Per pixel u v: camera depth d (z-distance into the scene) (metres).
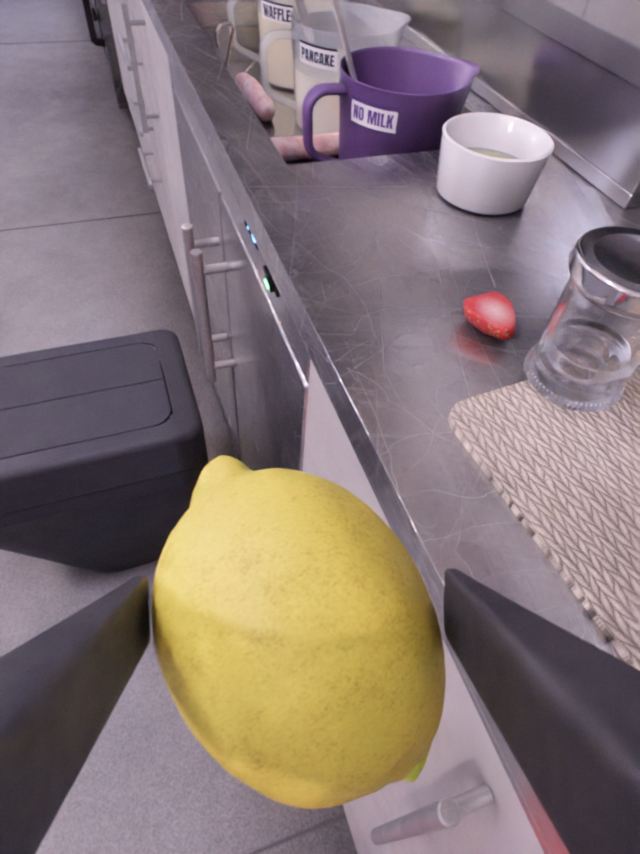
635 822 0.065
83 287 1.778
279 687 0.120
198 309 0.780
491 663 0.114
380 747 0.125
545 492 0.277
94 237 1.960
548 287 0.396
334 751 0.121
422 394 0.321
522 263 0.414
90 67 2.967
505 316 0.345
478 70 0.551
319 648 0.122
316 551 0.131
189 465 0.879
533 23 0.519
